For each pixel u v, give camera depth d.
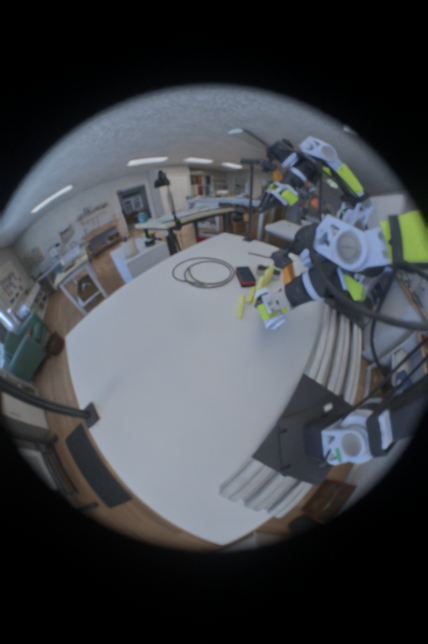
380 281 0.797
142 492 0.101
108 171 1.460
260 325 0.374
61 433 0.471
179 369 0.309
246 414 0.236
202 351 0.336
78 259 1.249
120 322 0.411
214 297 0.454
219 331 0.370
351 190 0.096
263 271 0.494
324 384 0.233
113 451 0.164
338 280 0.125
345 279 0.114
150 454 0.177
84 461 0.374
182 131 0.762
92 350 0.343
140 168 2.292
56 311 1.733
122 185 2.641
